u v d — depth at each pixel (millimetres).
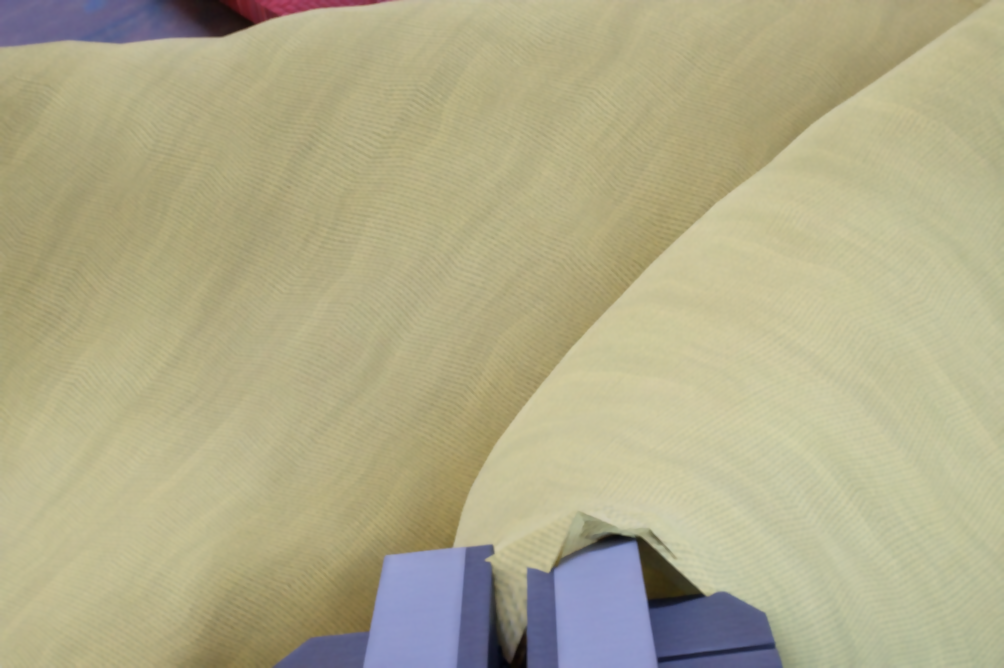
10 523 190
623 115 194
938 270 170
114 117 208
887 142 176
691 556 137
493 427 181
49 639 174
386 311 189
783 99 194
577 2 201
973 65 179
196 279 199
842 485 151
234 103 204
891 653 146
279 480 181
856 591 146
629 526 135
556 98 195
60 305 203
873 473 154
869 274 167
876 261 168
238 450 185
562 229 189
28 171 208
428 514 178
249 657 173
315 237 196
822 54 197
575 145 193
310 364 188
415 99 198
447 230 191
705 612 133
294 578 176
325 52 204
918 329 166
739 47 196
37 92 211
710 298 166
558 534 133
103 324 201
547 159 192
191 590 175
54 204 206
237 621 174
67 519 187
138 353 198
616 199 190
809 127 180
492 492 155
